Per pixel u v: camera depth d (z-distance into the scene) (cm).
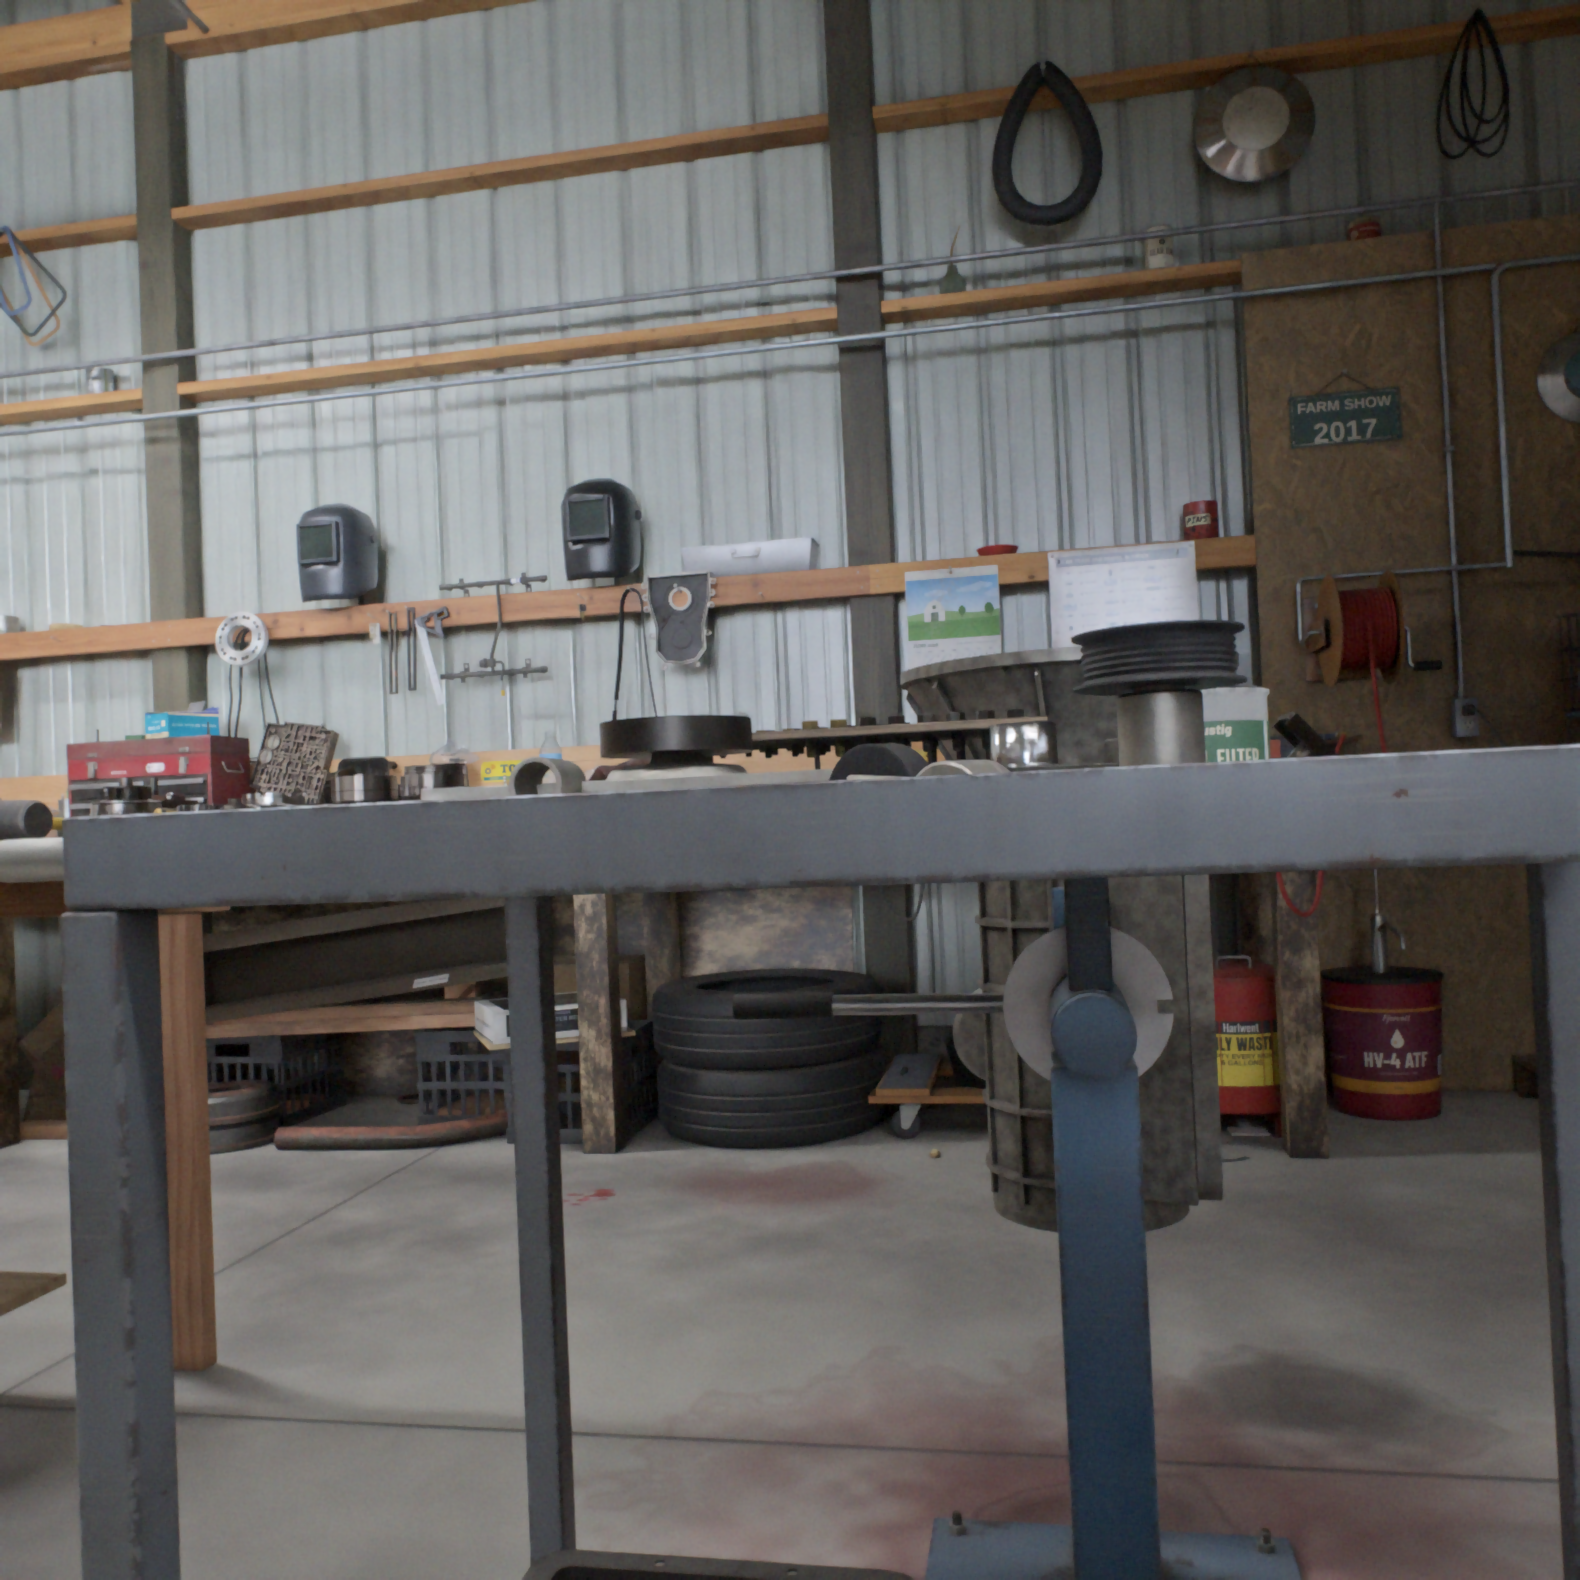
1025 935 154.2
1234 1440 173.7
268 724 440.6
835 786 55.6
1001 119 410.5
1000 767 76.8
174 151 457.6
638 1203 294.8
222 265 461.6
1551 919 98.5
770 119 424.6
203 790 417.1
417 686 446.0
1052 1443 175.0
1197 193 399.5
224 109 462.4
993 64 411.5
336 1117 399.9
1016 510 408.8
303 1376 207.4
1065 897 120.8
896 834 55.1
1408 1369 192.9
